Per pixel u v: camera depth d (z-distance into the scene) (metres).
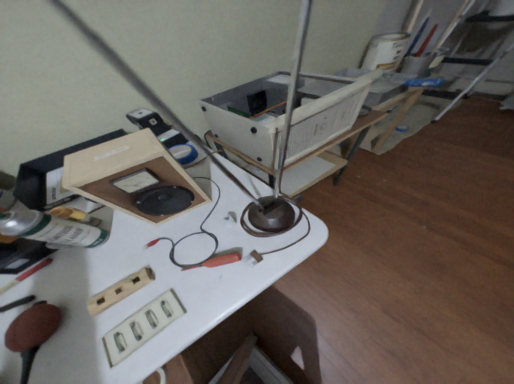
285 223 0.302
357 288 0.824
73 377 0.225
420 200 1.074
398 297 0.781
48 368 0.235
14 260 0.313
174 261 0.307
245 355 0.547
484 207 0.991
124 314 0.265
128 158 0.227
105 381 0.218
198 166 0.477
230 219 0.307
